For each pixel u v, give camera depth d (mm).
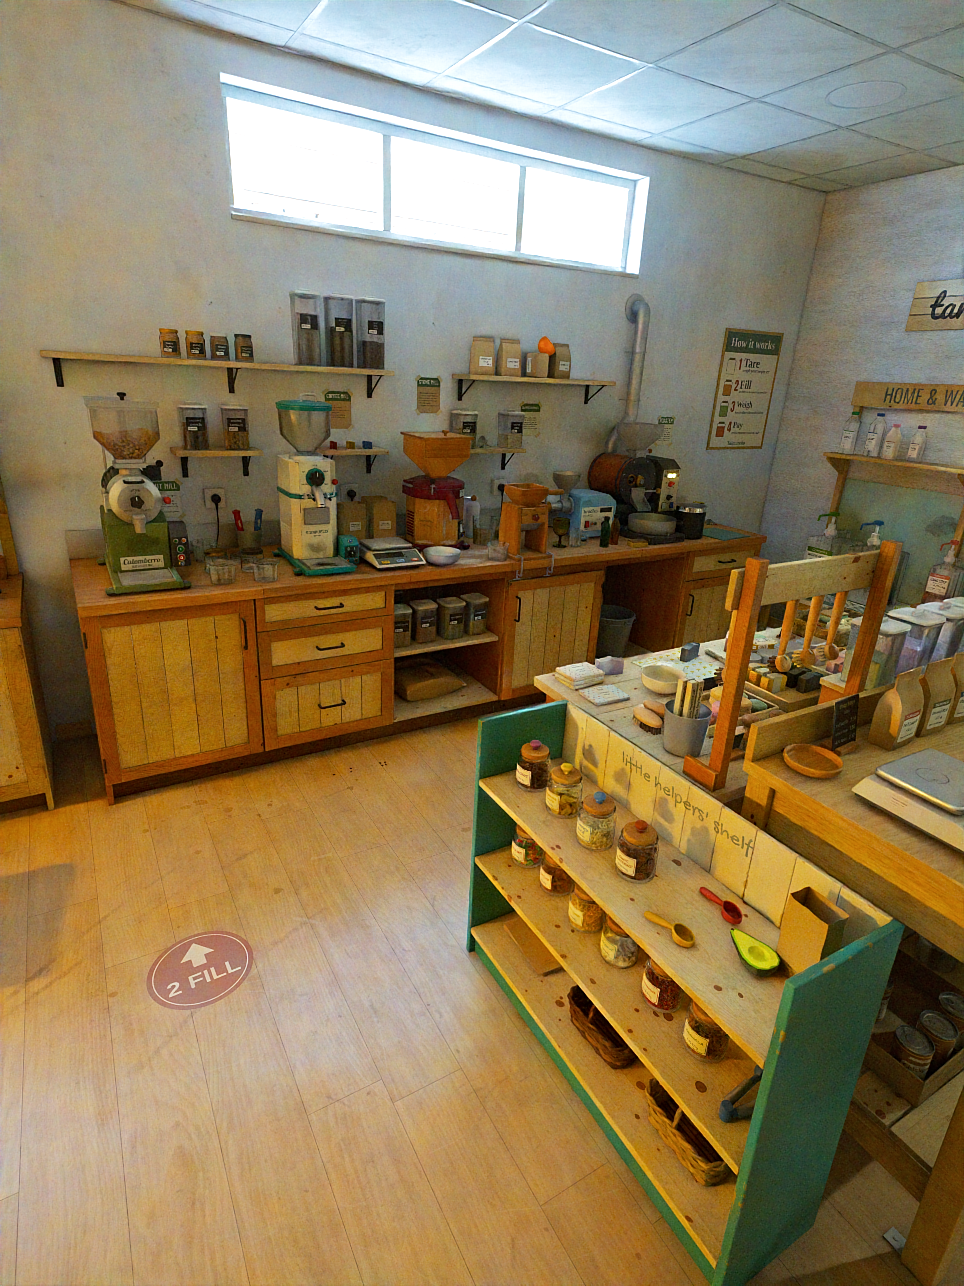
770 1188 1340
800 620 2712
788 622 1722
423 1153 1632
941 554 4157
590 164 3648
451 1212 1525
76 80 2560
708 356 4441
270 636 2882
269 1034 1894
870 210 4274
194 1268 1418
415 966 2125
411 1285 1406
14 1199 1519
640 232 3929
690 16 2406
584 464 4232
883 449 4185
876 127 3346
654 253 3995
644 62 2756
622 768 1861
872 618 1785
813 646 2542
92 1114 1685
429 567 3191
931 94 2963
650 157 3788
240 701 2915
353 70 2973
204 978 2051
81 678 3209
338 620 3011
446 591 3970
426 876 2499
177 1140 1637
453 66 2877
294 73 2873
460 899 2400
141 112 2675
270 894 2380
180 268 2889
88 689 3239
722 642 2632
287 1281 1404
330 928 2250
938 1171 1391
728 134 3504
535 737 2022
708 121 3343
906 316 4174
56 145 2587
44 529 2948
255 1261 1432
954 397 3947
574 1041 1804
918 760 1477
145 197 2760
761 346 4626
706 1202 1478
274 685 2962
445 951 2185
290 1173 1581
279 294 3100
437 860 2582
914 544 4279
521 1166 1617
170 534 2772
